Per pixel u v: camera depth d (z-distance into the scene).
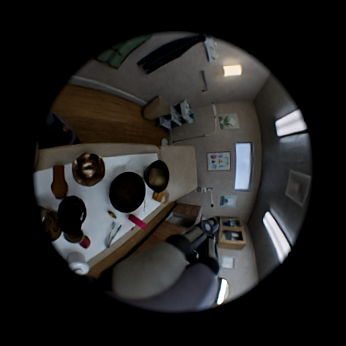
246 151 1.313
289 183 0.361
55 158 0.106
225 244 1.033
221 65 0.351
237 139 1.292
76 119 0.376
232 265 0.632
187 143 1.900
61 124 0.188
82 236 0.139
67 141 0.275
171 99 1.170
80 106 0.361
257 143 1.066
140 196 0.496
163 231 1.376
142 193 0.505
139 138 1.267
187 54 0.289
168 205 2.099
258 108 0.751
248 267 0.435
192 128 1.739
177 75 0.616
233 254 0.842
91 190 0.262
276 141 0.569
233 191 1.561
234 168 1.464
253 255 0.591
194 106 1.441
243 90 0.653
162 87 0.833
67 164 0.160
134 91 0.790
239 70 0.299
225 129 1.359
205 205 2.017
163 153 0.795
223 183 1.661
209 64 0.384
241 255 0.737
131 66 0.355
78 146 0.201
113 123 0.817
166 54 0.269
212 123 1.477
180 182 0.978
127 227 0.416
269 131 0.680
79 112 0.379
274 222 0.483
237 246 0.896
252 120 0.989
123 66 0.317
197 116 1.595
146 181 0.493
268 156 0.841
